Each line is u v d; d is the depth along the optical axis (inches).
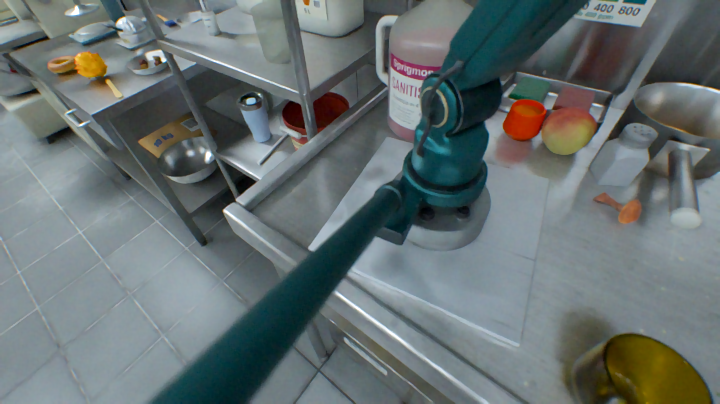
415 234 17.79
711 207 18.89
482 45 10.33
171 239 64.25
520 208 19.62
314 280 6.40
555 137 21.71
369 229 9.30
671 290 15.86
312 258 7.08
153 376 47.00
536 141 24.20
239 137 48.27
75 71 47.18
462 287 16.53
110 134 42.69
